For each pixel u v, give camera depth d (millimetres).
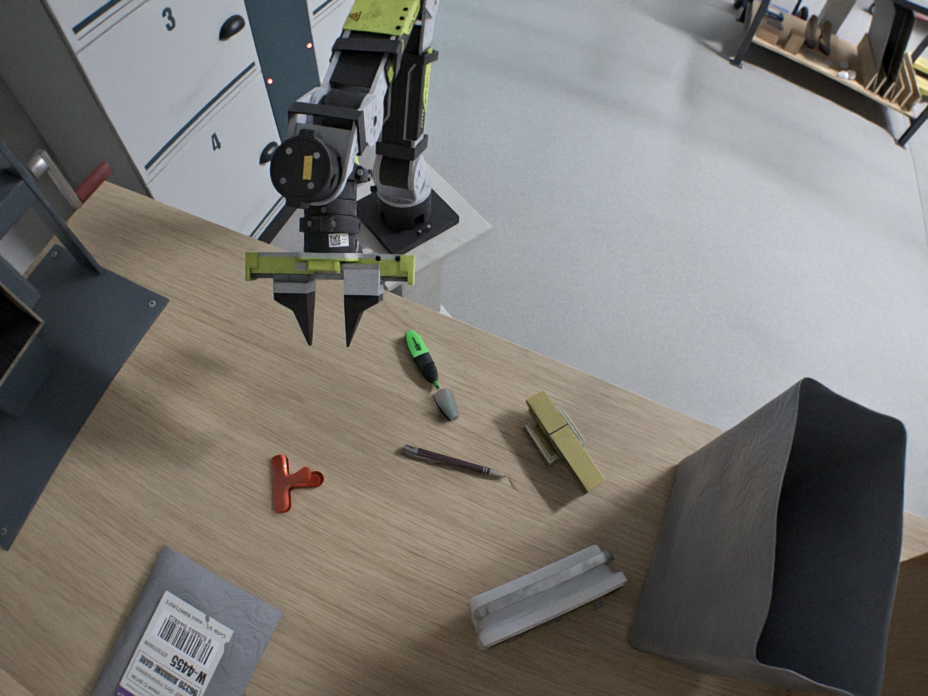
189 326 752
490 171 2140
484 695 562
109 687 511
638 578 629
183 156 1273
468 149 2192
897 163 2448
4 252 1231
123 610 572
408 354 751
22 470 630
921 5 1903
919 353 1879
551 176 2147
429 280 1081
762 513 408
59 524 610
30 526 603
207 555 613
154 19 971
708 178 2215
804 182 2271
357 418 705
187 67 1138
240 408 701
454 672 572
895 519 393
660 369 1774
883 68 2394
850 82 2472
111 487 639
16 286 534
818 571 472
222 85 1286
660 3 2955
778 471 411
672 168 2224
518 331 1809
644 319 1860
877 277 2043
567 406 728
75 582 579
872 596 379
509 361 754
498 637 481
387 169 789
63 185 656
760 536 400
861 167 2384
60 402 680
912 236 2190
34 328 539
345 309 562
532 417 719
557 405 728
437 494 666
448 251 912
